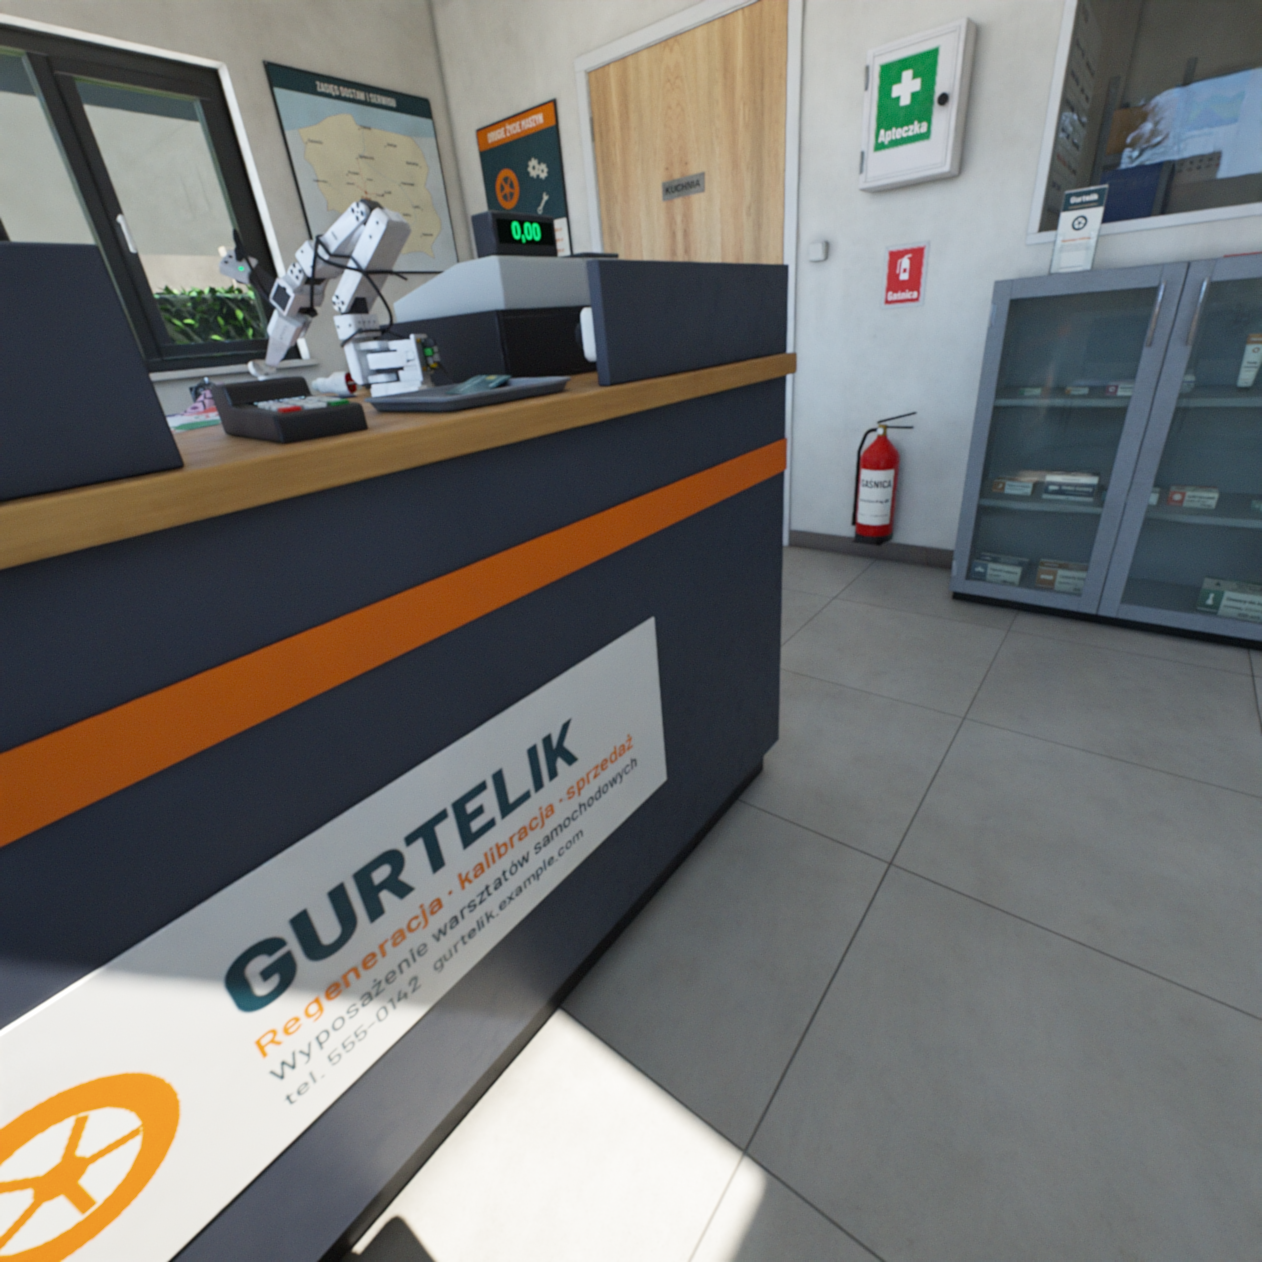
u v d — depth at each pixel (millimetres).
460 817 730
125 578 437
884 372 2461
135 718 456
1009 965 1044
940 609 2262
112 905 473
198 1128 559
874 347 2447
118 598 436
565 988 1047
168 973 511
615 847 1021
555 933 939
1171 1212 752
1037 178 1966
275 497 484
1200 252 1818
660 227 2793
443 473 620
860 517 2585
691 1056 956
